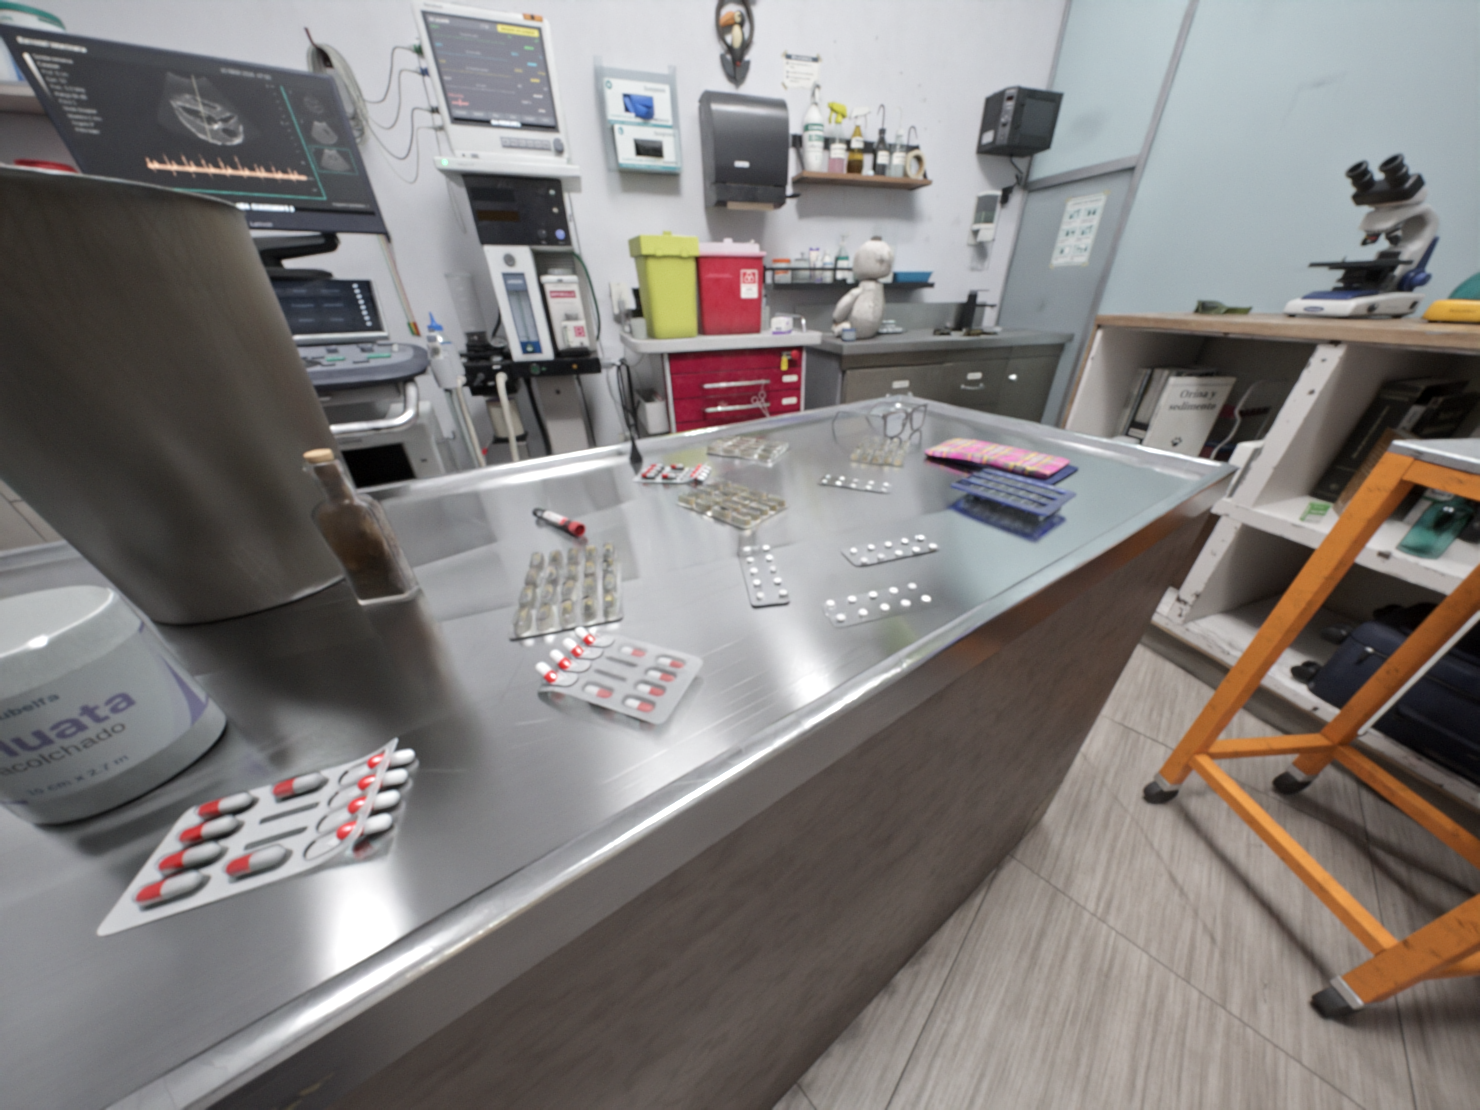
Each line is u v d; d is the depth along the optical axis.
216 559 0.354
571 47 1.583
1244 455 1.261
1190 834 1.064
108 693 0.230
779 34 1.743
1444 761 1.029
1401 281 1.213
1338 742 1.032
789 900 0.373
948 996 0.824
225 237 0.317
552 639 0.359
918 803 0.464
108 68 0.968
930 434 0.860
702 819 0.242
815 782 0.308
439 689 0.314
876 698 0.300
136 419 0.293
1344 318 1.223
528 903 0.194
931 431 0.878
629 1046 0.317
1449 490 0.637
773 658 0.340
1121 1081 0.734
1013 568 0.448
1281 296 1.541
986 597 0.406
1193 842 1.049
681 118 1.767
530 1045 0.245
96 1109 0.154
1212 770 0.984
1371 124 1.313
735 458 0.743
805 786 0.302
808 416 0.957
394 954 0.178
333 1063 0.169
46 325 0.255
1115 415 1.768
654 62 1.668
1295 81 1.433
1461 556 1.030
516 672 0.328
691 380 1.714
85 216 0.251
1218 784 0.965
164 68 1.001
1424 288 1.276
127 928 0.197
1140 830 1.073
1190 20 1.629
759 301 1.814
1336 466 1.264
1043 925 0.914
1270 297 1.566
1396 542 1.088
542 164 1.366
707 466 0.710
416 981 0.176
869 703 0.297
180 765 0.258
